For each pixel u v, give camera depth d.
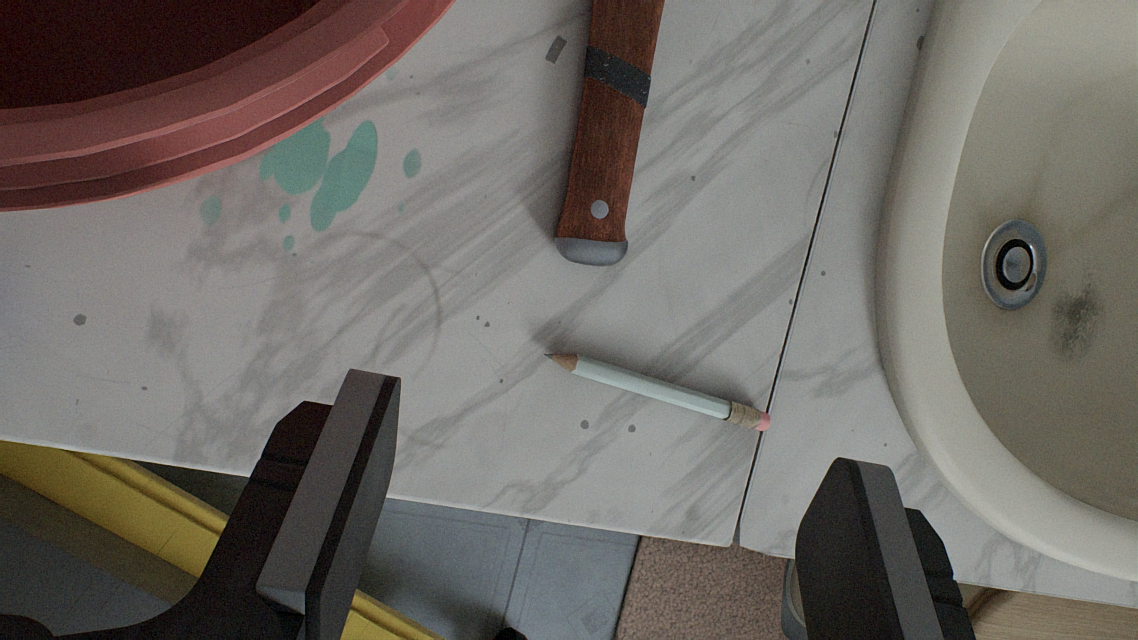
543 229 0.332
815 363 0.391
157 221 0.279
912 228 0.391
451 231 0.318
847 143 0.385
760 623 1.451
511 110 0.322
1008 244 0.629
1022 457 0.608
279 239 0.295
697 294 0.363
